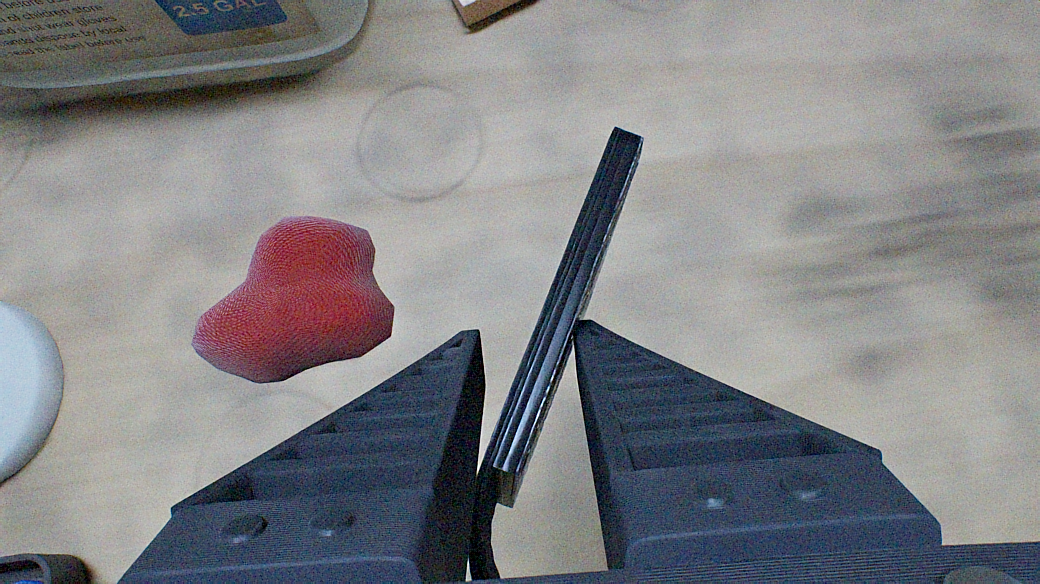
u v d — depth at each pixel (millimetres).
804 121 373
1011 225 354
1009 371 338
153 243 381
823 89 377
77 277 380
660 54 388
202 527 74
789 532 66
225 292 372
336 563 67
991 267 350
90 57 370
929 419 335
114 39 357
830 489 70
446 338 359
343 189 381
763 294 354
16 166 398
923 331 345
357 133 388
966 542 322
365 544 69
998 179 360
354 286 344
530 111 385
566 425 345
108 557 345
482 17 391
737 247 360
